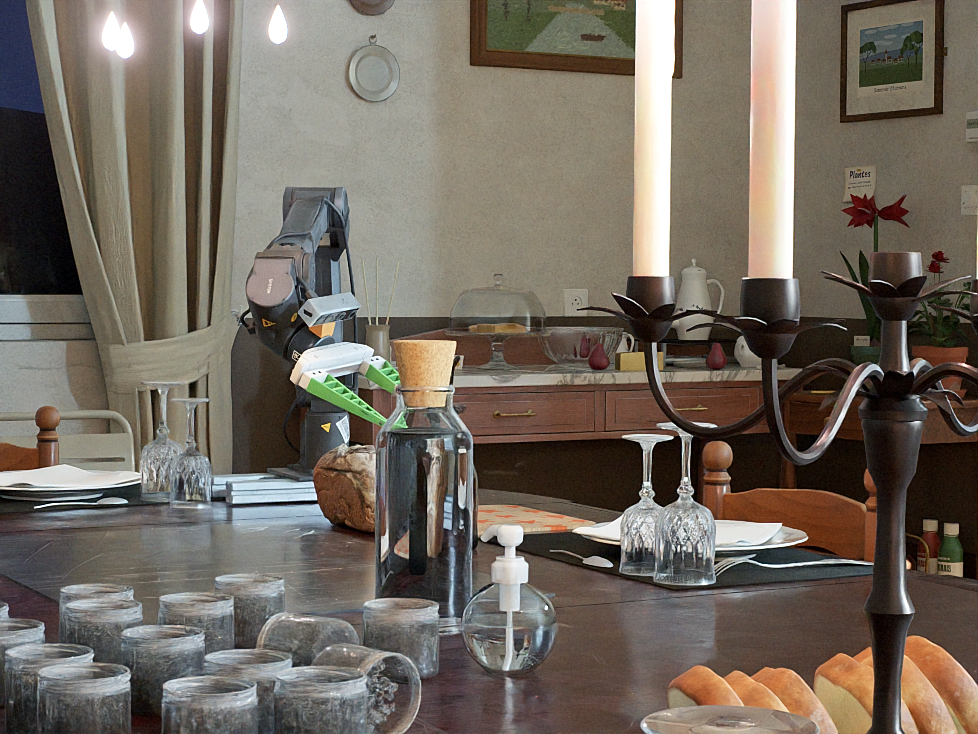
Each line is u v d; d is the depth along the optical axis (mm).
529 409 5417
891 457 1154
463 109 5849
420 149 5789
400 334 5786
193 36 5363
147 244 5352
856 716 1309
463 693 1610
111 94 5122
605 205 6094
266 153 5564
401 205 5768
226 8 5387
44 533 2553
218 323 5315
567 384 5452
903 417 1148
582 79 6035
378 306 5748
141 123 5335
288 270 2486
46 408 3275
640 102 1241
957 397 1182
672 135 6197
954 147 5697
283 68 5576
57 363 5310
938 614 1999
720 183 6290
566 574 2248
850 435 5489
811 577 2222
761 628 1915
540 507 2885
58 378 5313
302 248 2610
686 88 6214
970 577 5642
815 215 6250
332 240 2874
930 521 5606
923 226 5817
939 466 5773
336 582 2160
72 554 2351
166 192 5209
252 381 5575
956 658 1770
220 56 5407
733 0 6283
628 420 5569
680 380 5625
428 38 5785
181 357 5226
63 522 2666
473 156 5872
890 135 5936
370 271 5731
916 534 5864
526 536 2549
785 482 5754
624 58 6086
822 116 6211
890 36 5914
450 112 5829
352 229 5699
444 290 5847
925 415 1157
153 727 1479
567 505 2912
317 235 2700
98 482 2917
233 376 5548
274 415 5611
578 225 6052
